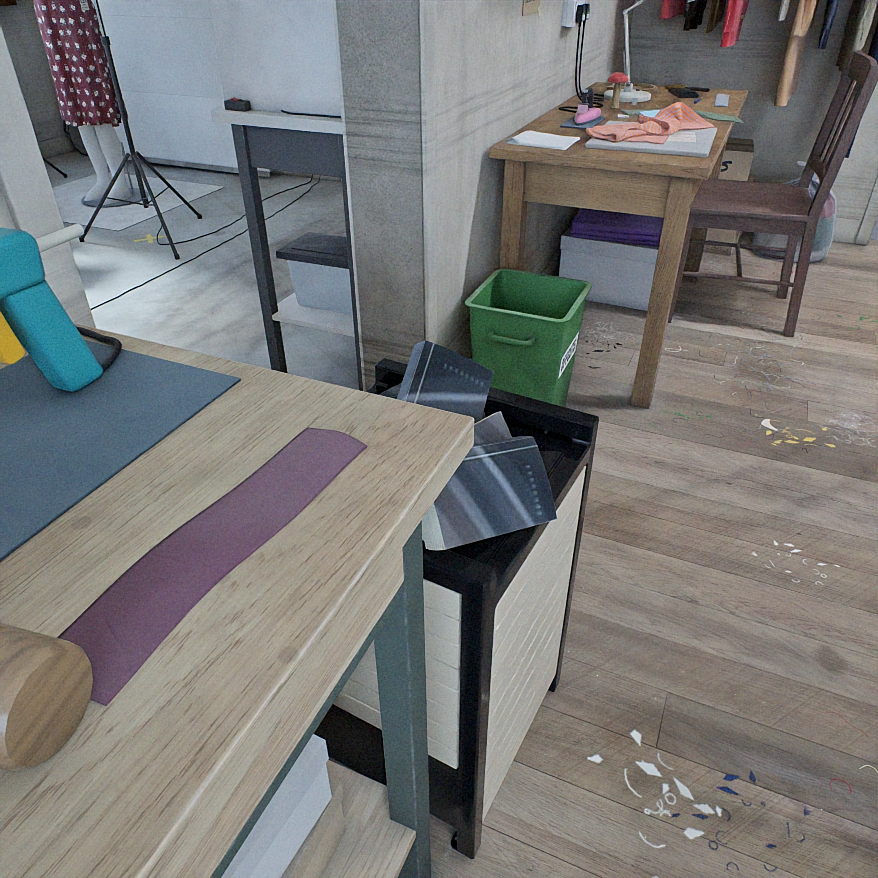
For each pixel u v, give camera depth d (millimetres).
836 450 2063
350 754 1182
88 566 451
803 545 1739
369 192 1754
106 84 3716
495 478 844
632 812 1207
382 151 1681
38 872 301
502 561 853
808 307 2876
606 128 2048
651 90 2700
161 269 3272
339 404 609
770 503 1870
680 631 1524
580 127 2170
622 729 1334
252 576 443
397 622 668
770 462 2019
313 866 811
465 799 1051
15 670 315
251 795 451
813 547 1732
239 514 489
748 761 1280
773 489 1918
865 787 1239
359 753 1162
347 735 1150
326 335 2701
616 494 1906
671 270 1990
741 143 3285
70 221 3852
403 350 1974
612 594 1612
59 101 3942
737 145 3252
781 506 1860
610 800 1224
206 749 347
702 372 2447
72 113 3796
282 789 705
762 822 1191
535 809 1212
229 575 444
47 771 338
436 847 1162
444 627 854
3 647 327
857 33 2566
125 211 3992
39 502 499
